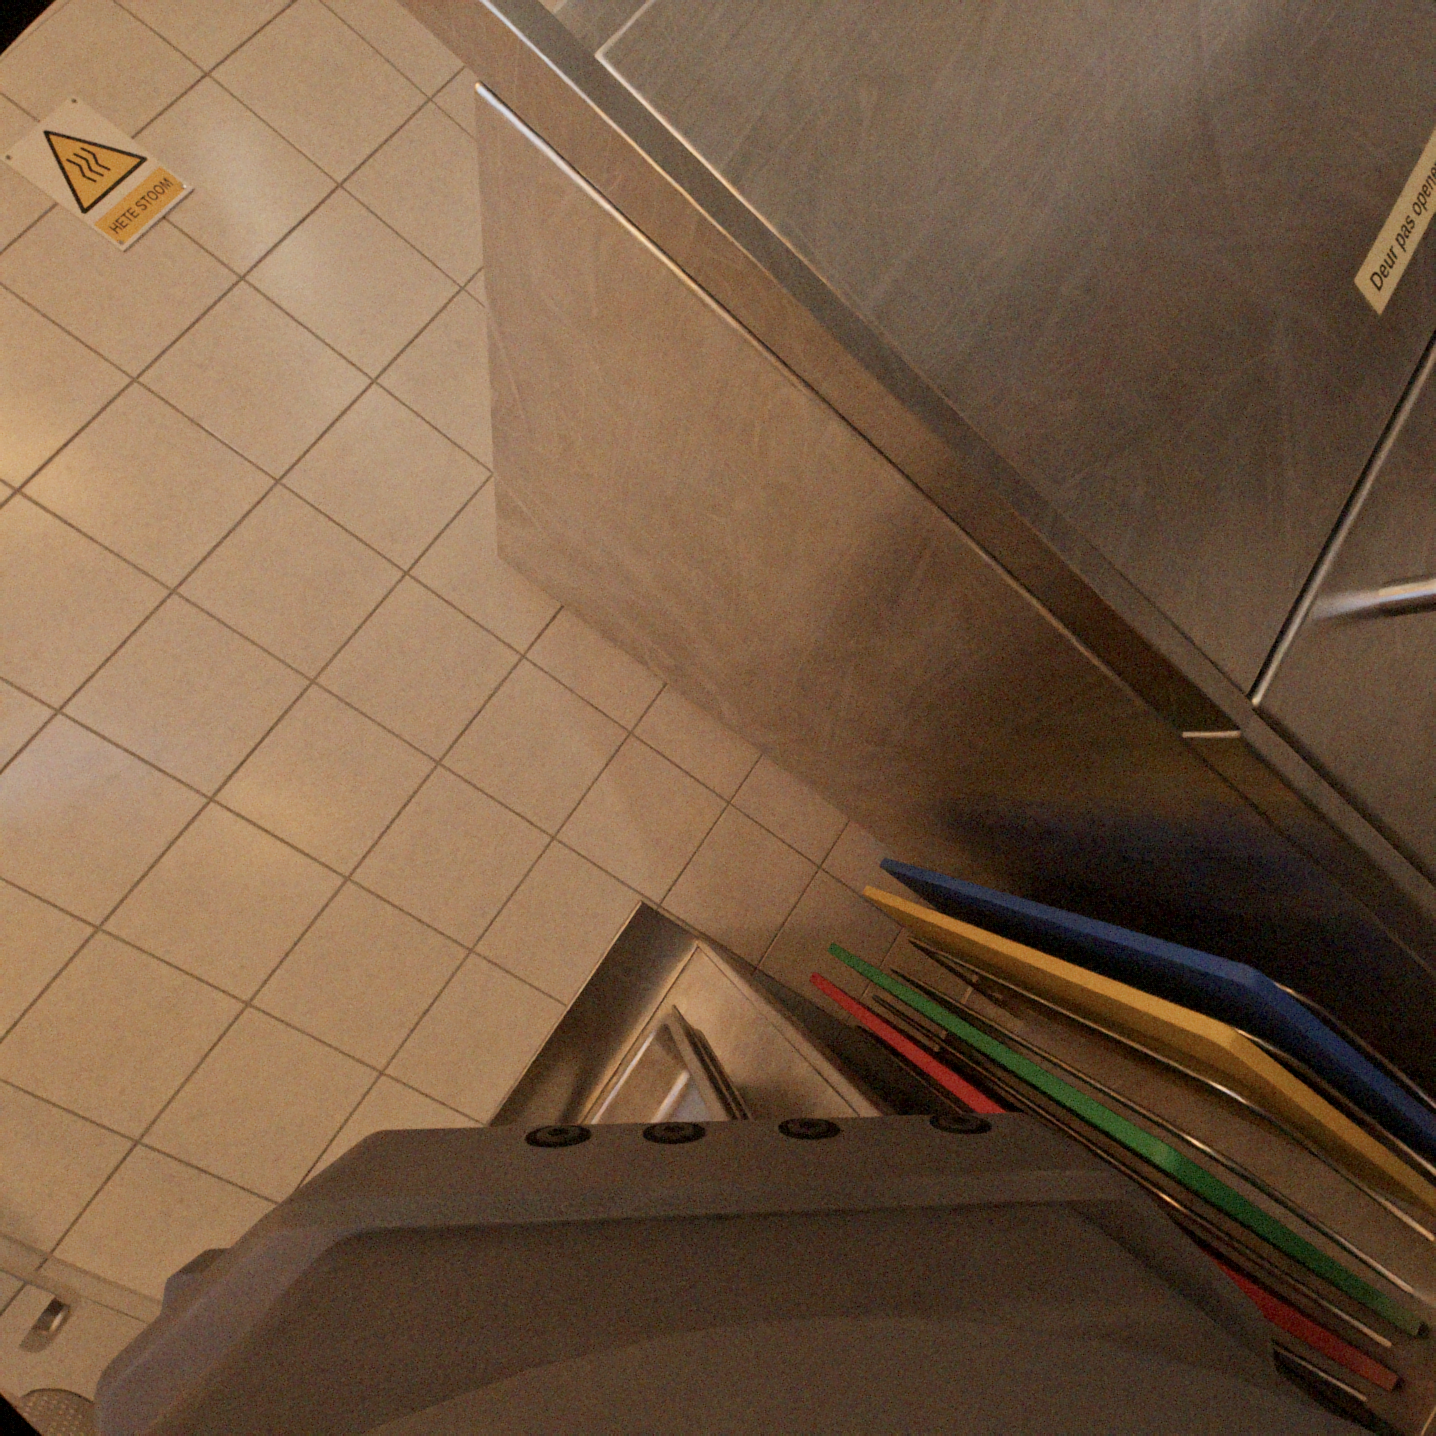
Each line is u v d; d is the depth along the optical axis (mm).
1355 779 402
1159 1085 826
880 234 315
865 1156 84
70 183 906
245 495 962
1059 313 346
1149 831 543
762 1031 817
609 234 322
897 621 486
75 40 911
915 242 320
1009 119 339
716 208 286
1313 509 400
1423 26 453
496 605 1062
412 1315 57
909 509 370
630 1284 61
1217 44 386
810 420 354
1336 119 416
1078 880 755
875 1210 75
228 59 970
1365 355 418
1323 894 469
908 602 455
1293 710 388
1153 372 364
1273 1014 519
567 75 268
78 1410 637
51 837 886
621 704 1118
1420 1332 548
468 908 1038
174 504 936
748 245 290
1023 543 344
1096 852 650
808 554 477
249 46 978
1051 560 343
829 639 583
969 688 511
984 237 333
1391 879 411
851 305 310
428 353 1041
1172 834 524
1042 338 342
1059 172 348
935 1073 671
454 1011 1028
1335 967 561
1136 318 362
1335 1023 546
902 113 320
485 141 317
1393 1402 534
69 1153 883
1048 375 342
